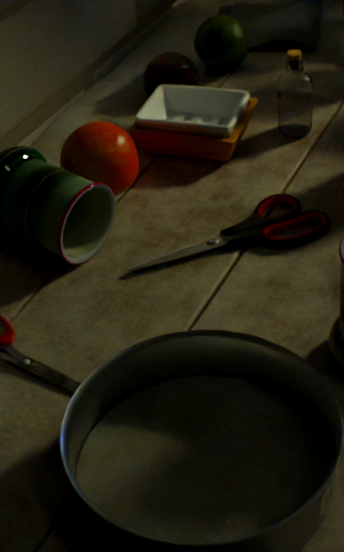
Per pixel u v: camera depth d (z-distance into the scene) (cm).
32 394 79.1
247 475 68.9
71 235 95.2
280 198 96.2
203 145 102.9
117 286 89.3
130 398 76.8
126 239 95.2
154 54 128.5
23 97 111.5
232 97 107.3
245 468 69.4
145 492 68.8
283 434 71.6
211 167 104.0
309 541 64.0
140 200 100.5
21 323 86.7
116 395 75.9
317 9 130.2
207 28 118.4
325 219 92.1
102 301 87.8
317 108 111.6
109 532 63.1
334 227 92.5
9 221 92.3
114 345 82.8
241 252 91.7
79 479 70.5
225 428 72.9
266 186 99.7
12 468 72.7
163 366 76.9
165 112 109.8
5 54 106.6
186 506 67.3
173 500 67.9
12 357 82.3
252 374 76.1
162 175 103.9
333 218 93.7
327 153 103.5
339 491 67.1
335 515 65.4
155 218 97.5
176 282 88.7
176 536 65.3
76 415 71.2
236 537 64.6
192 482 69.0
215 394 75.9
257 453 70.4
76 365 81.3
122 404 76.3
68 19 116.5
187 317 84.5
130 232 96.1
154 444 72.5
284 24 125.7
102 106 118.3
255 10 134.8
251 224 92.9
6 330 85.1
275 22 126.7
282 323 82.3
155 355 76.0
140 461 71.3
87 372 80.4
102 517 61.8
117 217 98.5
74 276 91.4
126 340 83.1
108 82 122.9
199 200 99.2
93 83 125.7
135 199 100.8
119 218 98.3
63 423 69.1
